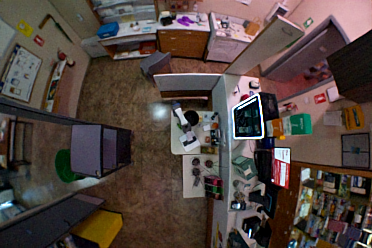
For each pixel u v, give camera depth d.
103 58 2.381
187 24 1.632
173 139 1.458
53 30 0.986
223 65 2.570
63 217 0.922
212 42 1.850
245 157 1.111
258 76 2.620
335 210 0.608
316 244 0.297
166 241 1.807
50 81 1.232
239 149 1.238
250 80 1.403
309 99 1.321
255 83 1.293
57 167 1.226
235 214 1.073
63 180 1.188
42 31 0.781
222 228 1.157
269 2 1.178
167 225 1.890
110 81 2.294
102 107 2.185
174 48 2.134
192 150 1.453
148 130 2.193
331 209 0.680
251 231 0.758
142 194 1.974
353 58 0.274
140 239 1.761
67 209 1.136
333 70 0.464
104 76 2.303
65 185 1.777
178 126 1.464
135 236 1.766
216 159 1.457
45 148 1.845
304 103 1.432
